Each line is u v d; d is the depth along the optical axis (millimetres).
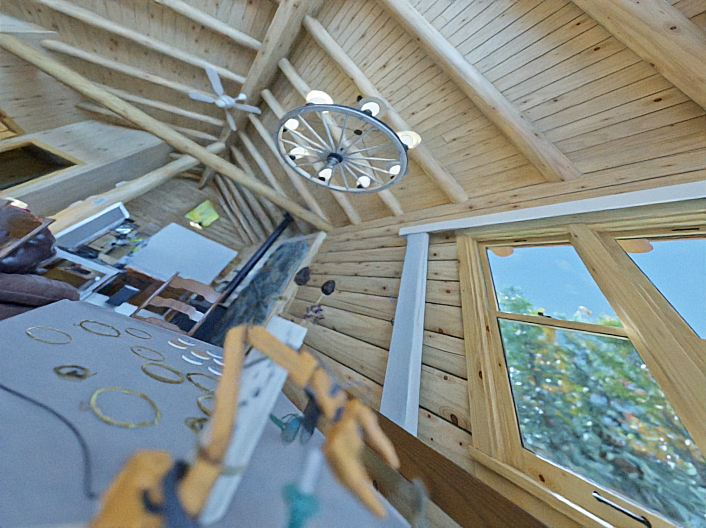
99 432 372
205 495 220
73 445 331
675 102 1201
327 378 309
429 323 1295
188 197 7136
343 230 3159
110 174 4419
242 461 347
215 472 231
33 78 2973
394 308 1529
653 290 887
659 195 956
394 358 1153
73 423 369
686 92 1115
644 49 1132
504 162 1811
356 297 1871
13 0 2391
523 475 703
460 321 1190
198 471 230
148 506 215
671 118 1225
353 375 1345
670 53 1067
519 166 1766
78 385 465
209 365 892
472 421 856
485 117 1798
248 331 330
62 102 3554
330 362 1527
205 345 1143
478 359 996
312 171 3613
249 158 5072
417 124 2210
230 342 318
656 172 1156
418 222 2147
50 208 3978
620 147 1380
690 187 909
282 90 3443
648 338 750
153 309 5246
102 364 582
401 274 1753
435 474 641
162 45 2823
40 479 271
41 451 304
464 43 1731
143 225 6057
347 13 2302
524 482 677
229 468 331
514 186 1724
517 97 1626
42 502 250
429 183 2312
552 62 1453
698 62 1020
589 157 1482
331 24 2472
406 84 2153
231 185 6048
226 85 3634
